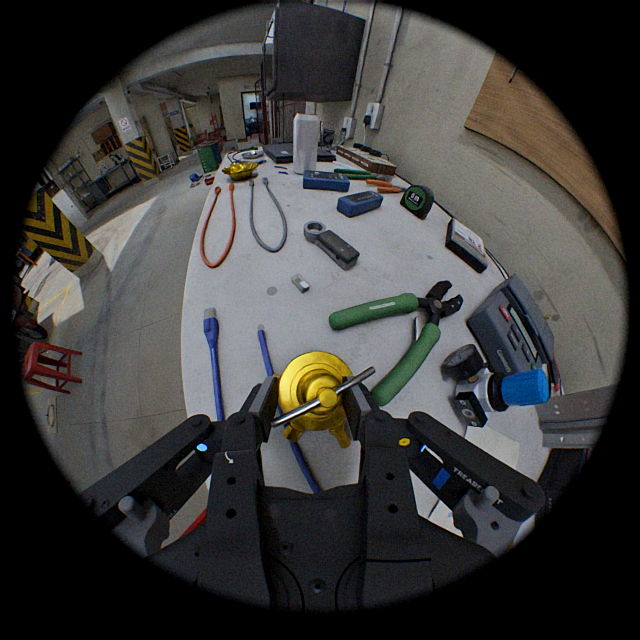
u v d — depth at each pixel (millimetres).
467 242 241
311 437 106
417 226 280
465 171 294
